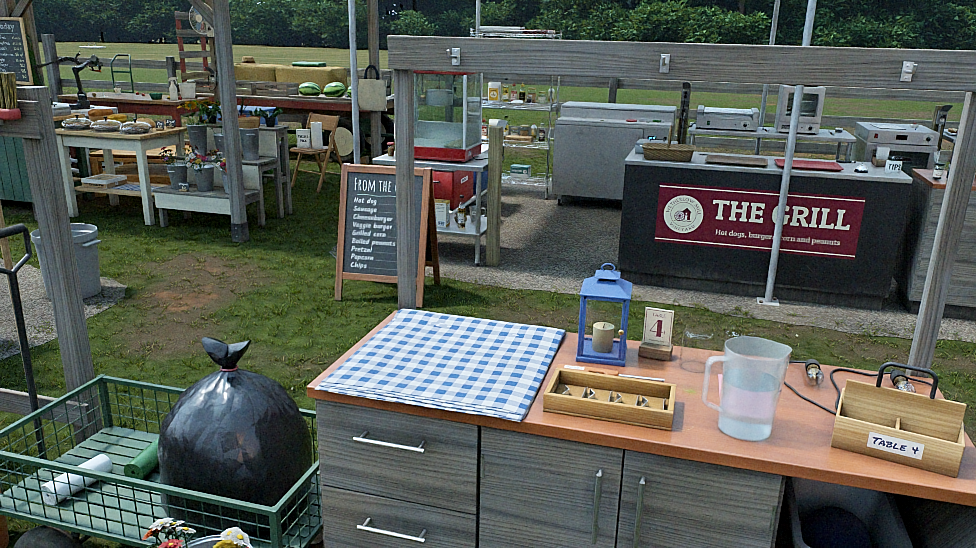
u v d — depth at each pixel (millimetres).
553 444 1687
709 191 5073
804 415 1730
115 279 5278
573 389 1813
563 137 7501
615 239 6584
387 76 10381
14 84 2364
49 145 2498
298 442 2225
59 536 2271
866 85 1763
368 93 8416
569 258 6002
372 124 8582
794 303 5107
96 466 2371
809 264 5035
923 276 4861
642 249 5321
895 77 1742
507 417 1673
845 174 4807
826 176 4841
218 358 2125
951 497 1464
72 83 12588
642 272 5371
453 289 5235
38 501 2290
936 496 1472
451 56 1966
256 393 2142
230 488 2071
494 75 10582
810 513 2002
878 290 4963
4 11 6212
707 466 1599
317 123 8090
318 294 5076
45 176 2498
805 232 4980
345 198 4910
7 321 4497
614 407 1667
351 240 4926
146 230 6535
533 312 4842
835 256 4973
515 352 2008
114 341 4257
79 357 2721
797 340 4494
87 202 7490
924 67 1720
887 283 4935
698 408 1751
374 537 1913
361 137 9767
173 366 3965
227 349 2176
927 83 1728
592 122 7403
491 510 1788
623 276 5437
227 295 5018
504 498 1767
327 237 6449
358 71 10270
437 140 5941
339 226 4927
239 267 5601
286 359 4079
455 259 5907
